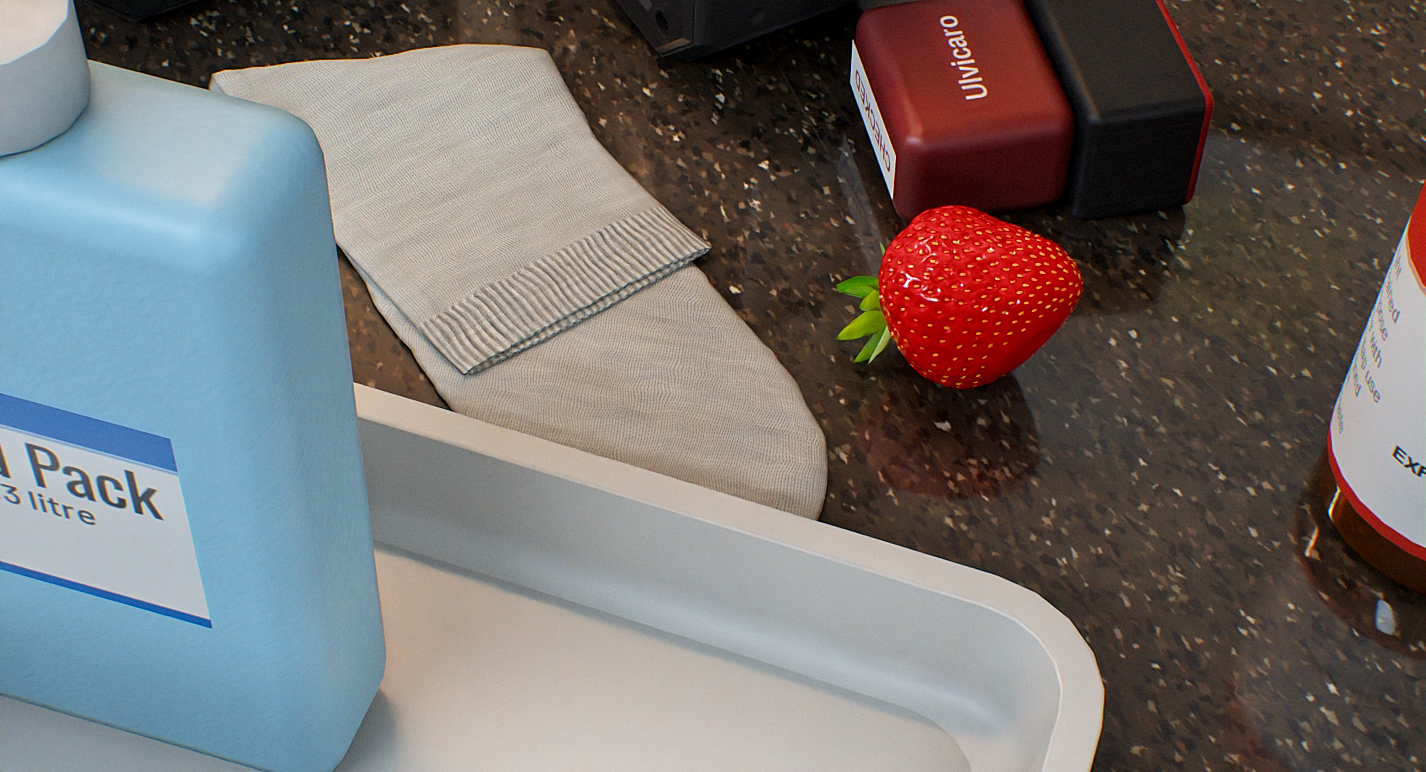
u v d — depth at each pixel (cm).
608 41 56.3
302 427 34.1
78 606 38.3
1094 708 40.0
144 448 34.1
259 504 34.5
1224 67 56.3
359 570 38.7
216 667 38.4
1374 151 54.4
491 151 52.5
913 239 46.7
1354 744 43.1
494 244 50.7
